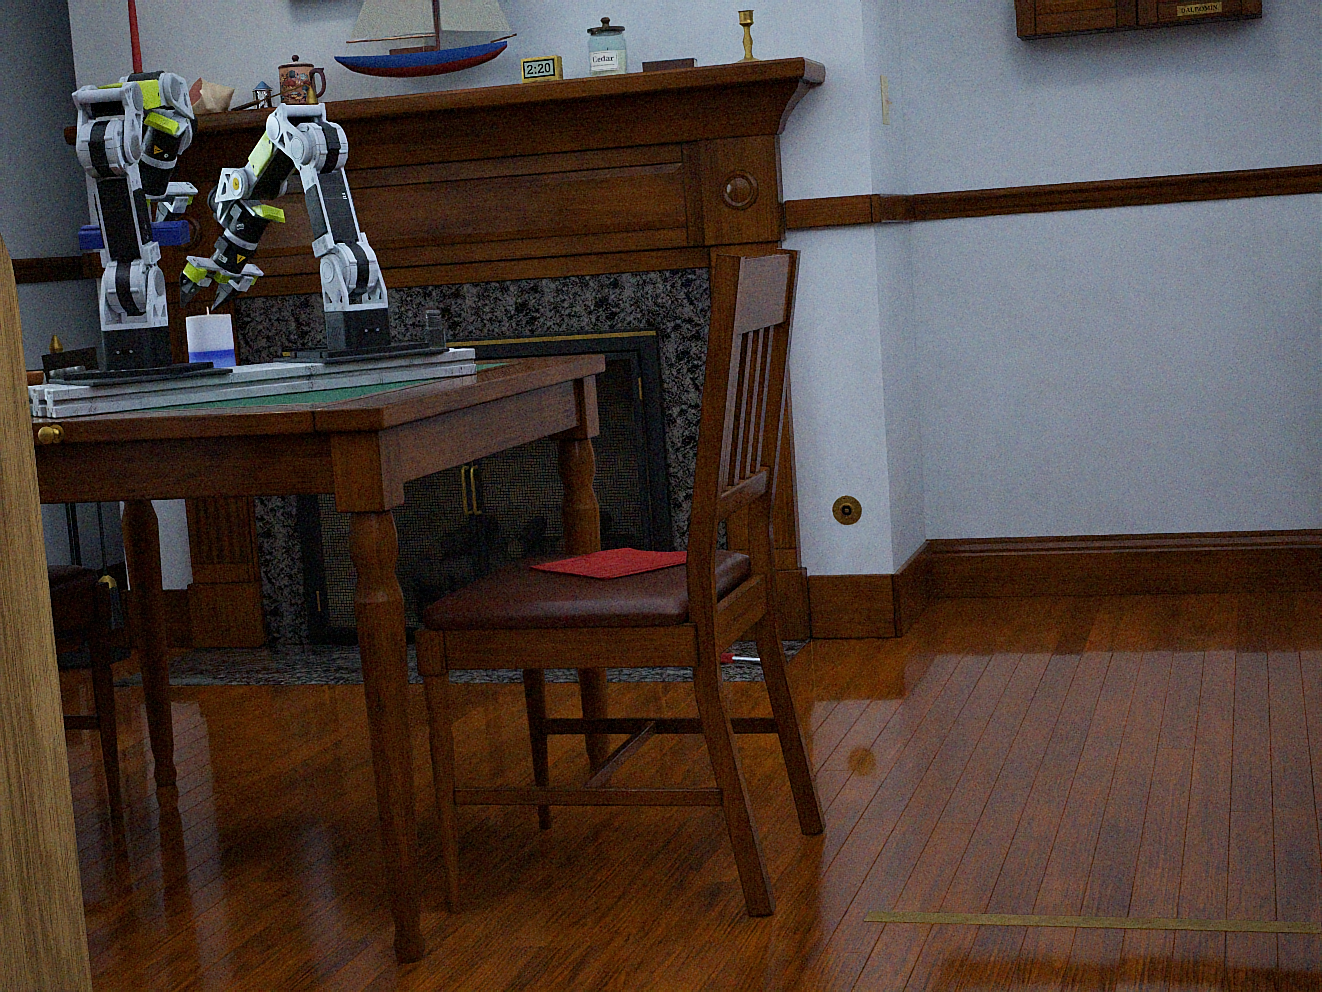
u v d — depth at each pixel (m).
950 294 5.117
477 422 3.031
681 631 2.827
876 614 4.751
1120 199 4.962
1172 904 2.798
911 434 5.053
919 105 5.074
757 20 4.655
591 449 3.527
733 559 3.160
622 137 4.711
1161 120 4.921
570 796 2.908
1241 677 4.109
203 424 2.713
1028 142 5.014
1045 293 5.052
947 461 5.176
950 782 3.487
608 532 4.873
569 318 4.861
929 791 3.441
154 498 2.777
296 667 4.870
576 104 4.666
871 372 4.693
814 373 4.730
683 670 4.527
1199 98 4.890
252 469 2.730
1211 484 5.005
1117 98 4.942
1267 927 2.681
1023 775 3.499
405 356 3.127
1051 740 3.719
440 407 2.830
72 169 5.665
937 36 5.039
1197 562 5.022
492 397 3.024
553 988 2.644
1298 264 4.879
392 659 2.716
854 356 4.699
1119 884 2.897
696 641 2.829
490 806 3.539
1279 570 4.971
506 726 4.131
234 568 5.163
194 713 4.461
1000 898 2.873
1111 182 4.950
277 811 3.604
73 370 3.371
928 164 5.088
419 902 2.777
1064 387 5.071
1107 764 3.531
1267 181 4.859
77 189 5.686
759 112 4.599
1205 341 4.963
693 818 3.378
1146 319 4.994
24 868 1.084
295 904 3.069
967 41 5.021
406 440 2.776
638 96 4.622
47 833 1.105
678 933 2.821
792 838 3.228
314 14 4.949
